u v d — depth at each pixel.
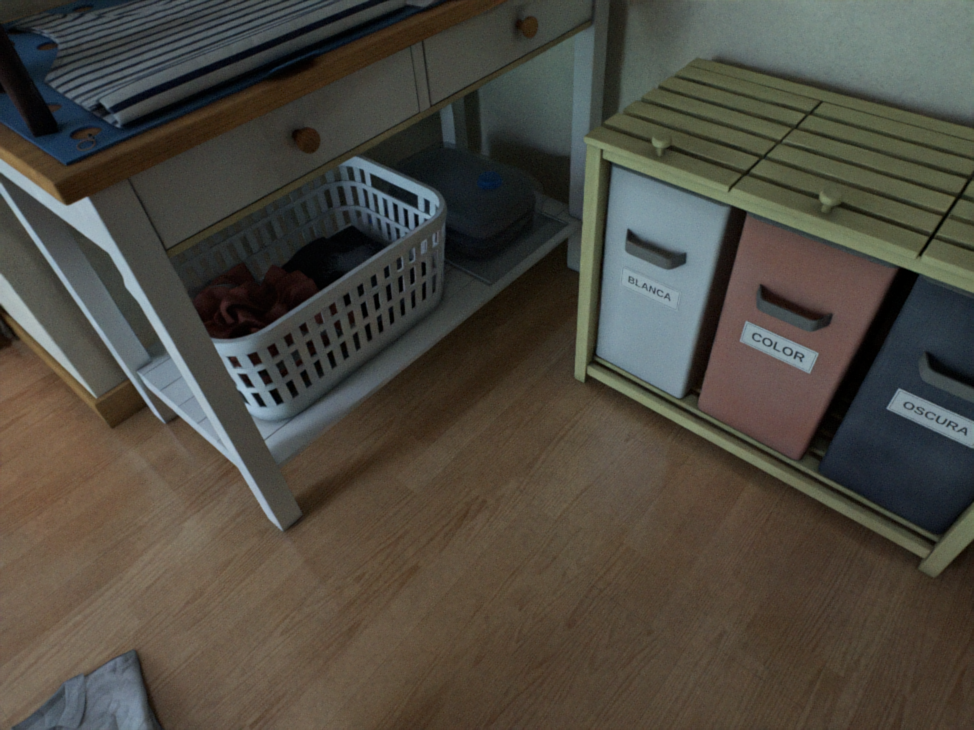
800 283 1.035
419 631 1.155
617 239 1.235
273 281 1.376
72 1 1.065
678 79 1.215
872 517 1.207
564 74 1.570
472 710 1.065
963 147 1.017
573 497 1.327
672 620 1.151
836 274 0.986
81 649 1.157
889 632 1.123
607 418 1.460
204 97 0.797
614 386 1.472
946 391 0.984
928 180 0.960
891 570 1.197
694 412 1.385
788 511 1.287
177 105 0.785
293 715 1.071
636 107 1.148
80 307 1.272
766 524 1.269
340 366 1.299
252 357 1.237
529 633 1.146
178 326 0.904
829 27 1.151
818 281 1.013
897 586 1.177
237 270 1.385
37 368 1.636
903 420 1.064
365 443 1.439
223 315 1.287
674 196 1.093
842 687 1.067
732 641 1.123
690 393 1.499
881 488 1.179
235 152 0.858
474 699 1.076
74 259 1.180
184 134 0.760
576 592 1.192
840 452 1.191
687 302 1.215
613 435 1.427
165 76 0.762
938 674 1.075
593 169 1.132
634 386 1.443
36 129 0.738
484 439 1.434
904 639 1.114
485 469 1.381
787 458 1.287
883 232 0.880
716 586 1.190
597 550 1.246
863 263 0.948
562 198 1.819
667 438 1.416
